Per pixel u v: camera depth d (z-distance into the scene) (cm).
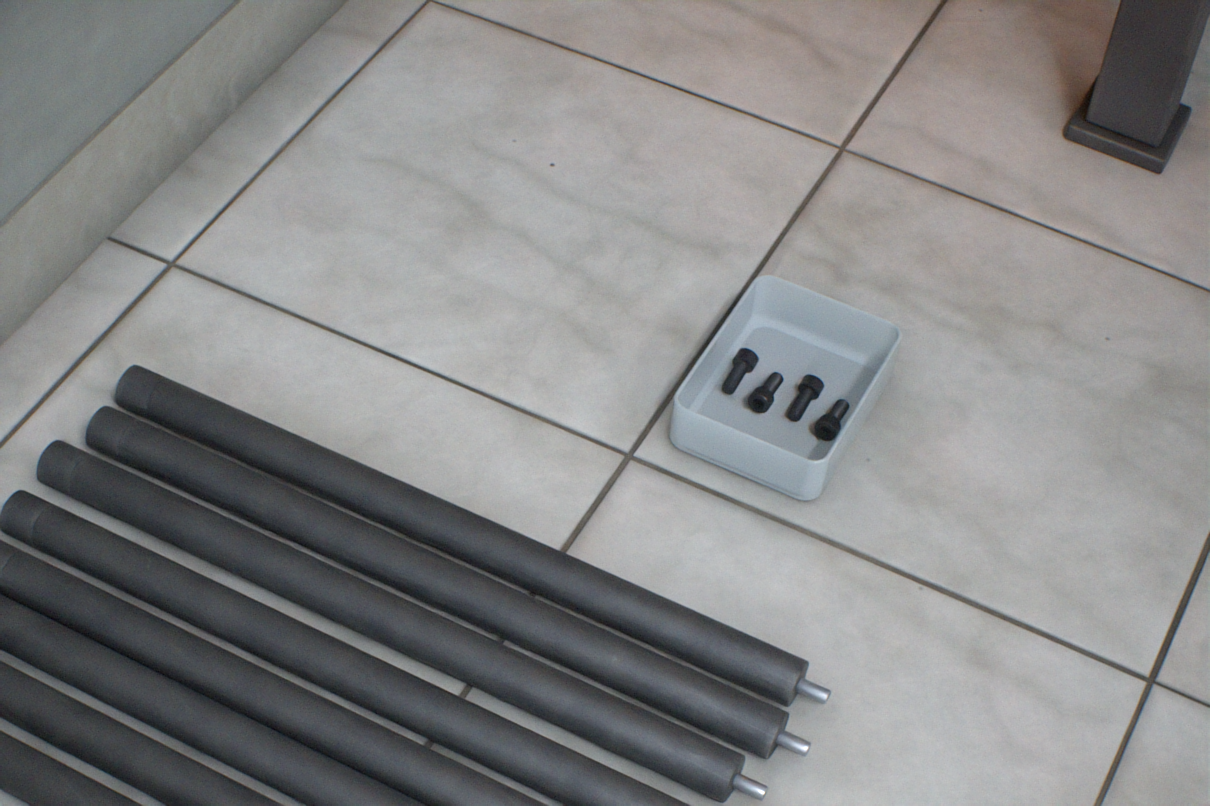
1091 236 122.6
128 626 100.1
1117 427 113.0
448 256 119.8
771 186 124.4
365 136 126.2
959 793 98.2
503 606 101.4
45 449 106.8
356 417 111.9
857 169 125.6
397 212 122.0
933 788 98.3
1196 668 103.0
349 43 131.9
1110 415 113.6
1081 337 117.3
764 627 103.9
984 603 105.2
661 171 124.9
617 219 122.1
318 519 104.4
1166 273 121.1
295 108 127.8
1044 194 124.8
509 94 129.1
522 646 102.0
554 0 135.3
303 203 122.4
